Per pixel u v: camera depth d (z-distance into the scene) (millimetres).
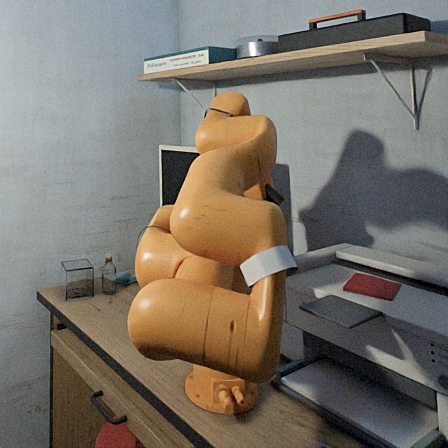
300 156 1197
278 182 1253
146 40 1586
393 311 722
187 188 602
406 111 977
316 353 859
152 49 1596
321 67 1127
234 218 540
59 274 1330
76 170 1393
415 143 958
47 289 1268
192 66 1246
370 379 785
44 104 1359
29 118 1329
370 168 1037
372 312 719
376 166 1026
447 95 912
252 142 700
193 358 495
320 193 1142
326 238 1122
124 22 1544
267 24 1314
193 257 680
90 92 1446
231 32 1437
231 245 534
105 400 967
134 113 1528
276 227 530
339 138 1106
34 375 1262
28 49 1349
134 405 903
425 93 947
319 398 733
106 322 1059
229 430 689
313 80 1175
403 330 695
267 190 913
